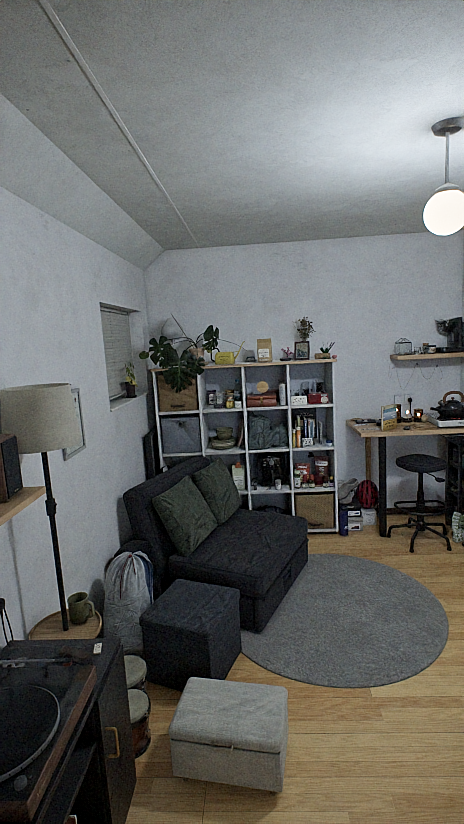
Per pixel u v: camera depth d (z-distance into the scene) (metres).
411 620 2.611
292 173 2.218
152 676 2.233
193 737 1.658
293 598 2.896
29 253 1.924
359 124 1.734
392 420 3.529
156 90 1.421
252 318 3.942
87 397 2.495
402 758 1.783
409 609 2.712
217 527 3.162
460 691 2.093
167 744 1.905
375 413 4.018
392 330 3.900
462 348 3.688
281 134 1.782
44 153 1.755
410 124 1.759
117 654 1.532
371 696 2.094
